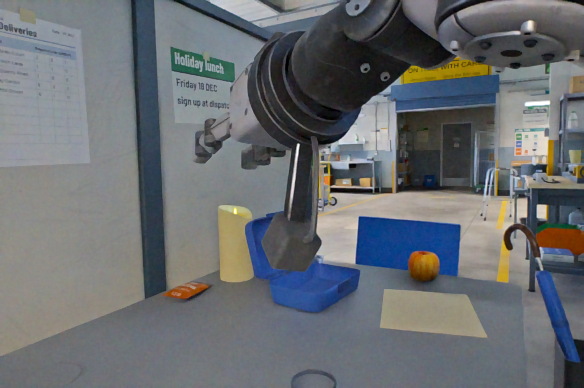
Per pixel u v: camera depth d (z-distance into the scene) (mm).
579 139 4883
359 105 213
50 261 793
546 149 9228
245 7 8280
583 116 4847
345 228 5785
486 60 133
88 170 860
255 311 823
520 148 9483
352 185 11246
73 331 744
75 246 837
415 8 138
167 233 1059
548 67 17064
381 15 148
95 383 569
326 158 11869
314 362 615
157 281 1016
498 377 563
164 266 1035
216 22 1215
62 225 812
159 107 1027
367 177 11182
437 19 126
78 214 842
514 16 106
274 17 5819
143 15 962
